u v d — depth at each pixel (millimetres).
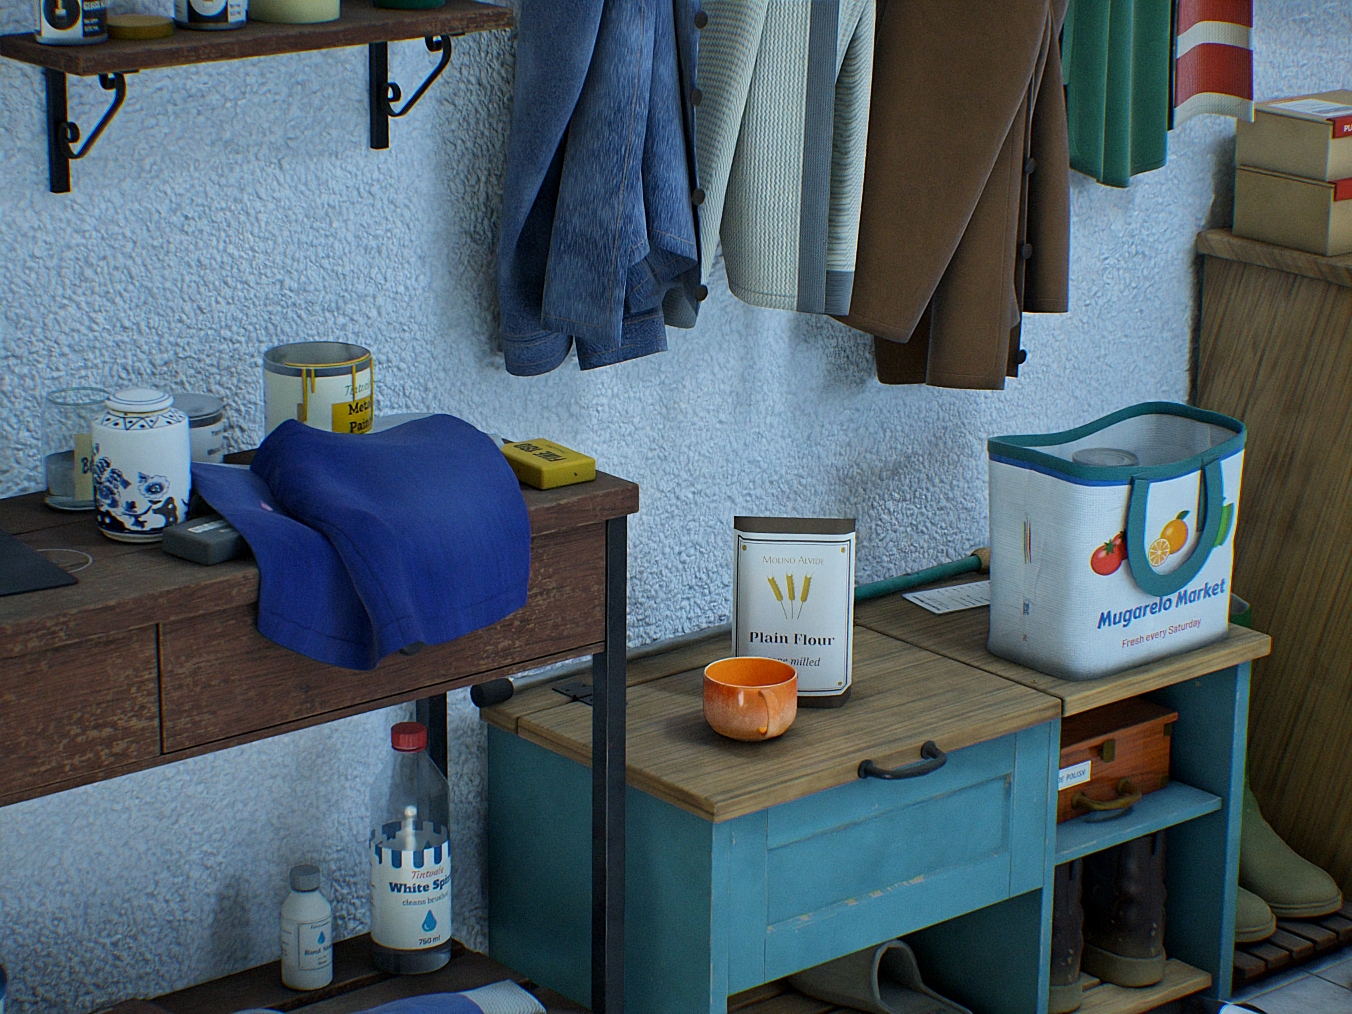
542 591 3427
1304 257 4318
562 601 3447
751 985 3666
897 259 3955
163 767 3602
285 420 3429
